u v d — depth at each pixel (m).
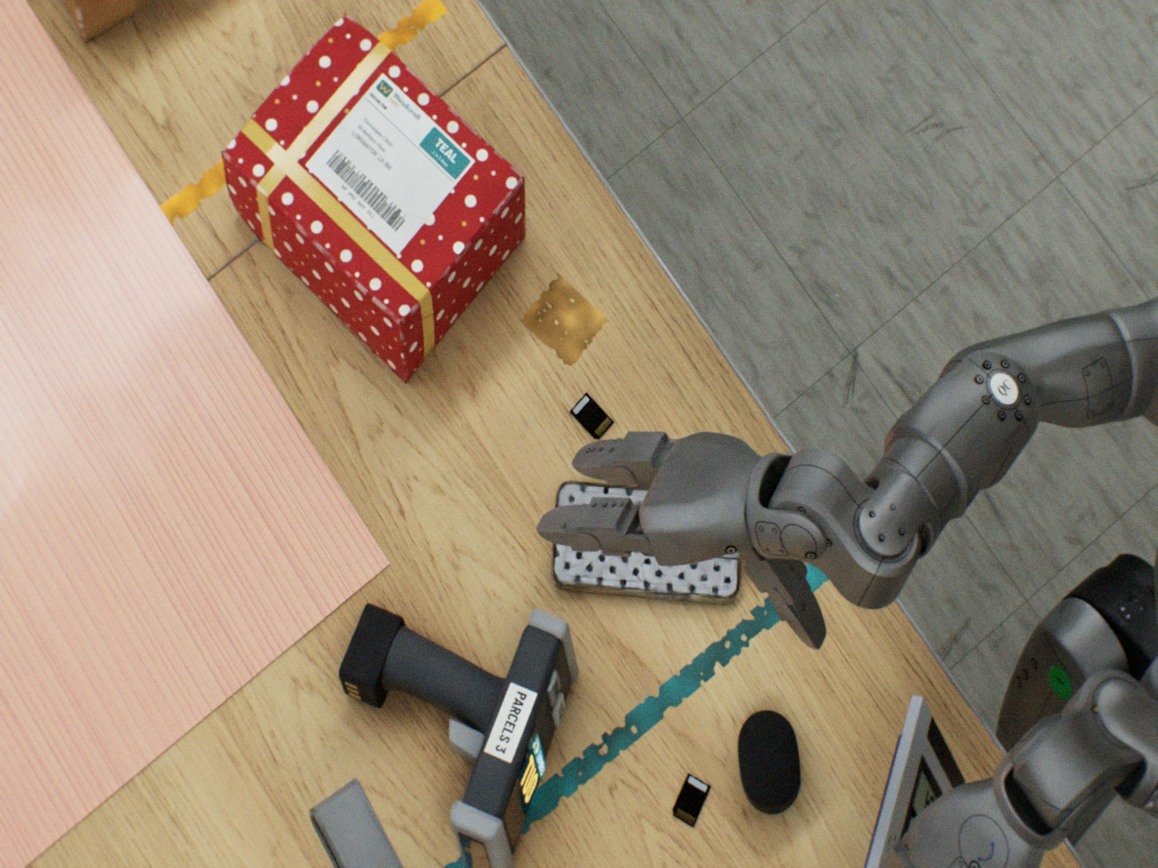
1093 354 2.268
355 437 2.564
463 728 2.439
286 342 2.591
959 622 3.442
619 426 2.572
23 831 2.447
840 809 2.467
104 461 2.552
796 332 3.554
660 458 2.264
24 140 2.647
